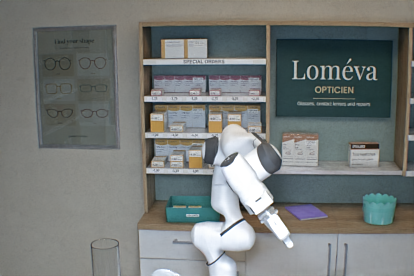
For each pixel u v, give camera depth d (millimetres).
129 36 3306
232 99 3055
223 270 2168
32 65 3397
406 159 3023
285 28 3194
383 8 3133
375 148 3127
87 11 3302
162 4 3252
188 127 3283
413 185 3291
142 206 3499
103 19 3302
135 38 3305
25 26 3355
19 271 3679
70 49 3352
